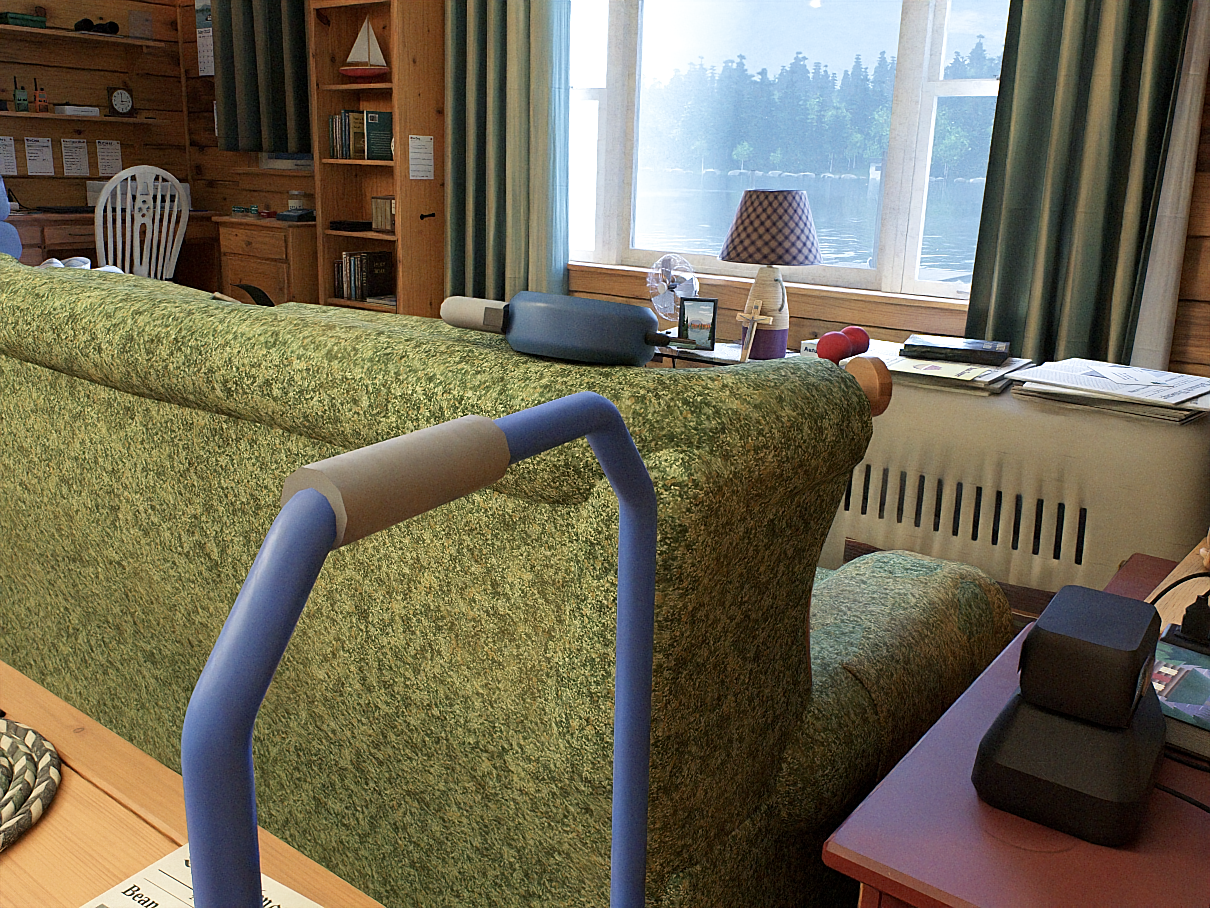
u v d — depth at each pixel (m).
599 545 0.731
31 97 5.157
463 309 0.817
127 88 5.395
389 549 0.883
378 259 4.849
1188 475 1.619
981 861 0.745
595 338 0.756
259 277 5.063
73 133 5.346
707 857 0.858
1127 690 0.762
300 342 0.902
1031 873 0.735
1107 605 0.840
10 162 5.133
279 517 0.364
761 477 0.745
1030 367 2.055
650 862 0.812
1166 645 1.031
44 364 1.184
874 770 1.034
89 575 1.274
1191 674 0.973
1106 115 2.926
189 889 0.867
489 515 0.801
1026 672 0.801
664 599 0.718
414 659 0.894
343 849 1.132
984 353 2.016
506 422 0.465
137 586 1.197
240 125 5.296
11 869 0.894
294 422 0.905
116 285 1.160
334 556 0.933
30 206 5.245
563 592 0.770
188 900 0.855
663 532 0.700
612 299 4.270
